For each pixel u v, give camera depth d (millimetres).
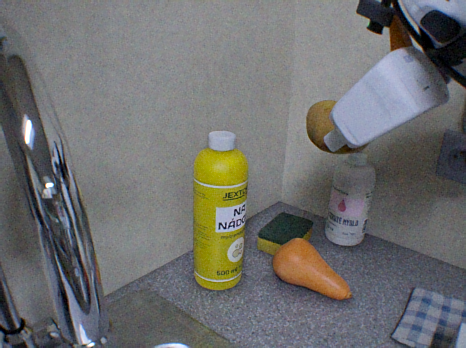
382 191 669
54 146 126
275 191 796
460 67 261
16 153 122
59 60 365
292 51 699
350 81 650
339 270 588
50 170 125
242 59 595
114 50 414
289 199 810
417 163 612
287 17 655
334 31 639
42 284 422
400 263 606
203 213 488
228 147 469
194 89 534
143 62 452
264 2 594
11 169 357
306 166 760
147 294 509
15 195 368
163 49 469
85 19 372
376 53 603
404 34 316
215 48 541
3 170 349
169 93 501
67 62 373
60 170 127
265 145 717
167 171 540
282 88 708
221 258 508
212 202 476
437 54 262
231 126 623
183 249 616
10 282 384
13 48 129
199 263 523
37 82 129
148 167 510
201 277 529
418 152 606
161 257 580
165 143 522
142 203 520
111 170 463
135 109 465
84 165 430
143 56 449
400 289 541
